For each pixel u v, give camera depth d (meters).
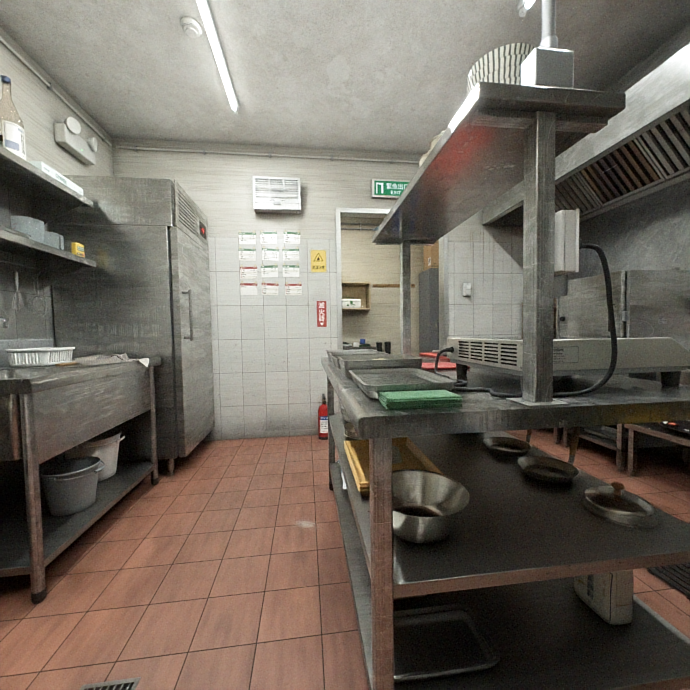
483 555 0.704
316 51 1.897
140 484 2.062
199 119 2.480
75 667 0.929
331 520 1.633
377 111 2.423
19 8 1.620
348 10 1.658
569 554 0.702
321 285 2.956
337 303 2.973
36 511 1.144
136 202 2.048
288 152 2.873
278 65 1.992
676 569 1.254
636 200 2.562
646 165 2.267
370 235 4.701
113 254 2.043
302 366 2.965
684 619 1.049
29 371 1.585
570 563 0.676
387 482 0.613
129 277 2.060
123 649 0.980
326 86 2.168
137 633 1.032
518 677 0.725
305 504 1.789
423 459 1.138
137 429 2.103
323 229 2.938
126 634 1.029
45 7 1.618
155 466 2.041
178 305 2.106
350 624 1.051
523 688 0.703
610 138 1.800
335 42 1.840
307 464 2.331
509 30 1.784
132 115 2.423
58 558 1.387
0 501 1.601
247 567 1.315
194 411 2.330
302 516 1.673
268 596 1.168
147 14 1.661
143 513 1.726
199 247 2.521
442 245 3.102
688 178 2.207
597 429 2.525
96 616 1.097
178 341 2.115
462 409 0.617
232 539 1.495
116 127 2.559
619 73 2.099
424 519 0.694
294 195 2.835
